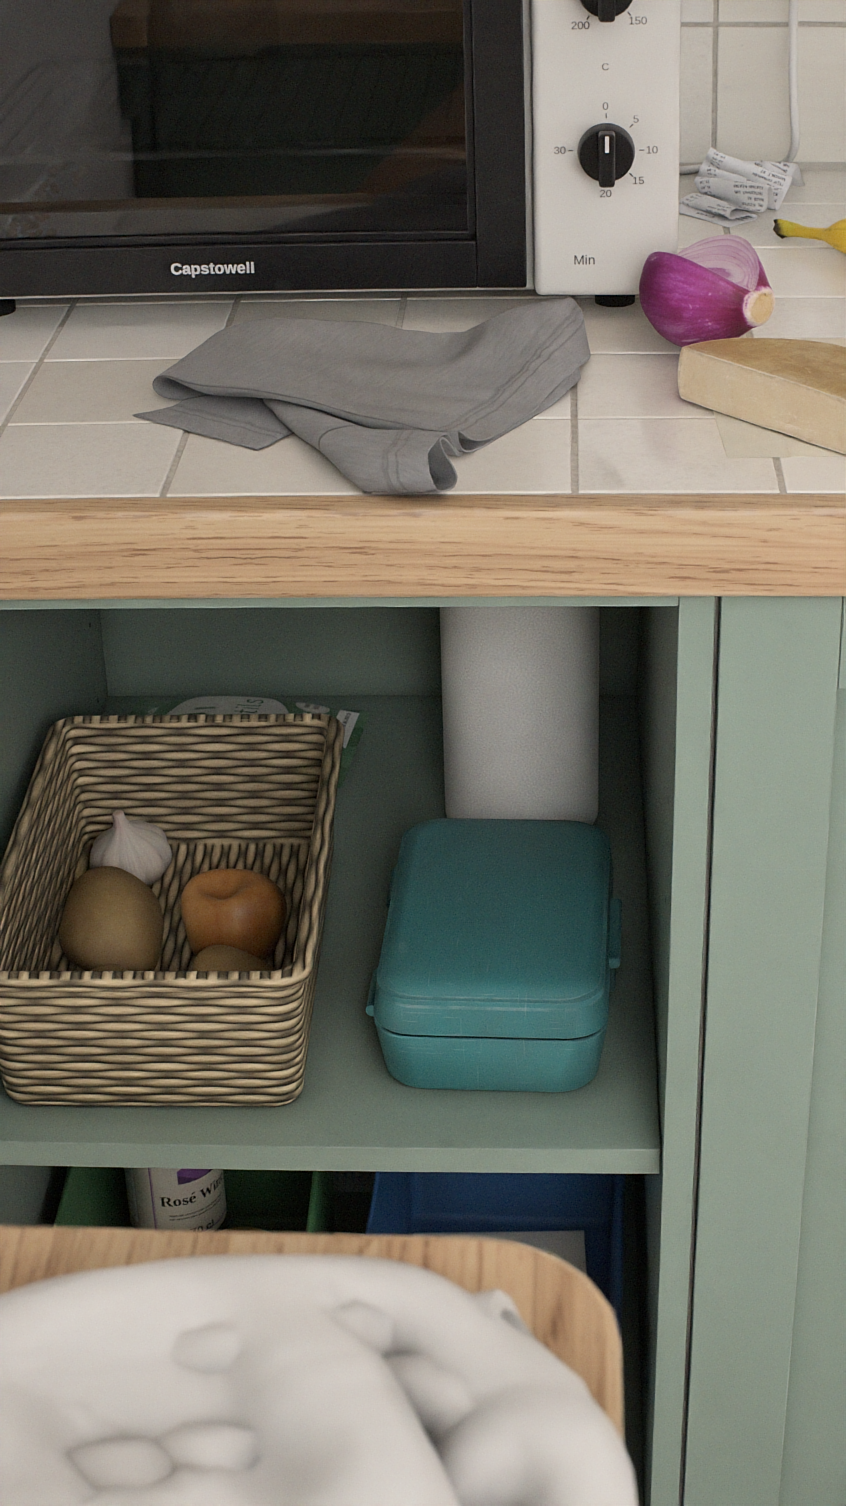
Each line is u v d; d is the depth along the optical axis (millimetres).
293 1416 554
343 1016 1484
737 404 1218
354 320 1382
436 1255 644
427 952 1409
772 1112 1324
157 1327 578
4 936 1418
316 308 1404
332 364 1277
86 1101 1404
